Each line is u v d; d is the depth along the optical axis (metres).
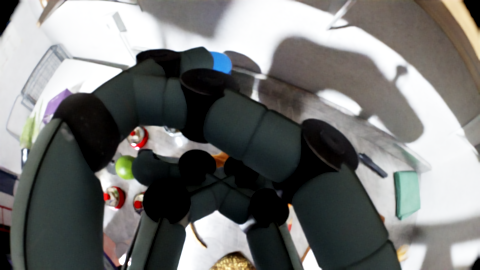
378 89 0.272
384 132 0.353
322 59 0.291
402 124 0.300
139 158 0.058
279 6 0.225
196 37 0.368
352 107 0.364
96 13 0.315
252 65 0.397
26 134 0.274
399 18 0.120
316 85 0.365
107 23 0.329
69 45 0.586
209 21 0.309
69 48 0.629
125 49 0.508
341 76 0.303
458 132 0.150
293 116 0.428
